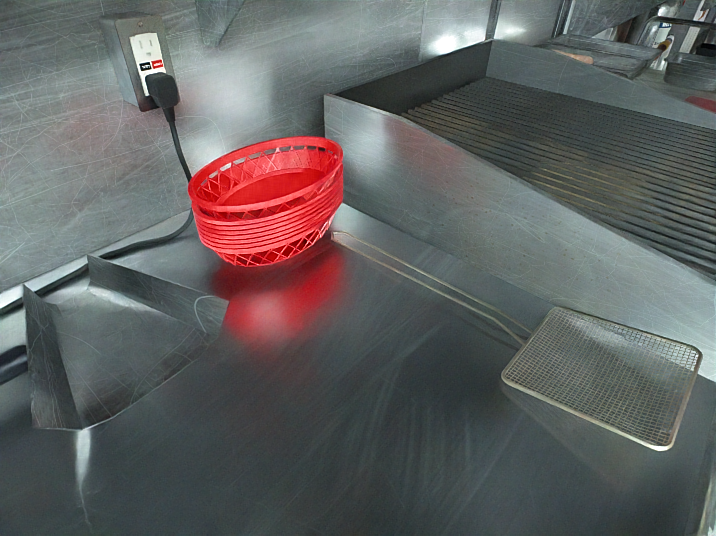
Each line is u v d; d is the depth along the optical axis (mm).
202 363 476
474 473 389
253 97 744
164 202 701
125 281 528
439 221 712
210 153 727
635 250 530
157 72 553
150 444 403
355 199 821
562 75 1033
